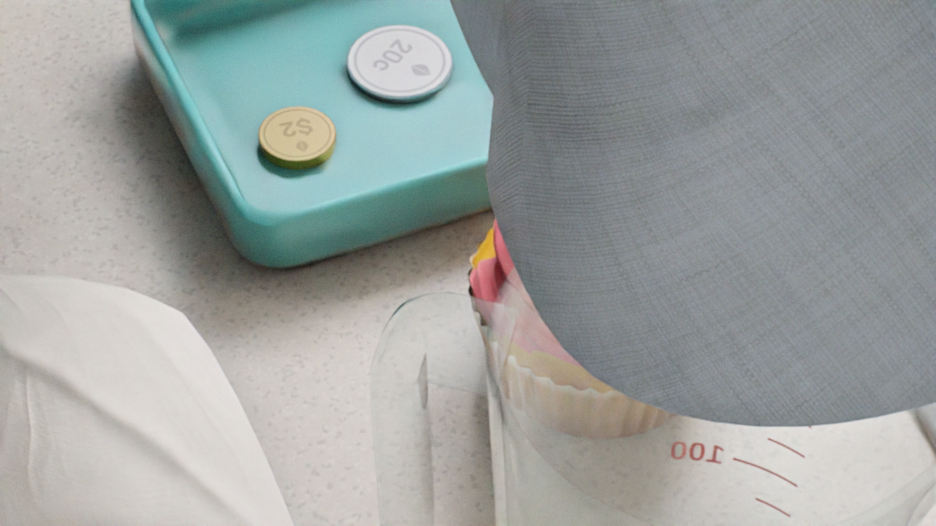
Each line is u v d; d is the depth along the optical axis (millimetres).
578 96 331
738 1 309
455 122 739
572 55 329
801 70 317
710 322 341
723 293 338
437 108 742
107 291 651
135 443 610
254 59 753
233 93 744
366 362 689
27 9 772
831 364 348
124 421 614
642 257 338
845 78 319
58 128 741
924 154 330
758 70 316
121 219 719
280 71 750
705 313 341
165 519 598
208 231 717
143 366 631
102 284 658
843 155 326
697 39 313
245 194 719
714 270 336
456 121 739
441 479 665
